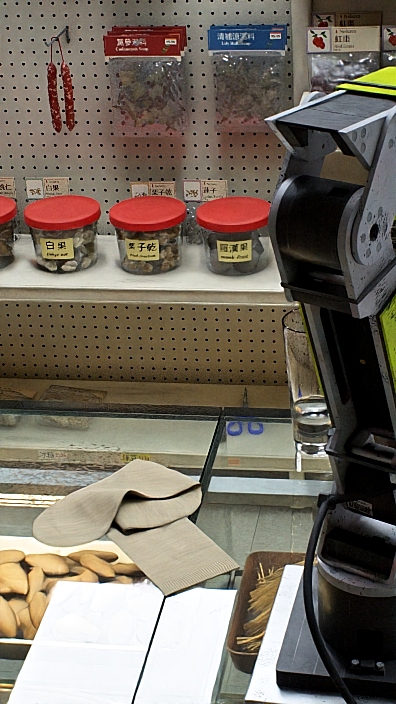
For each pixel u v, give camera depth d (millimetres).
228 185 3158
